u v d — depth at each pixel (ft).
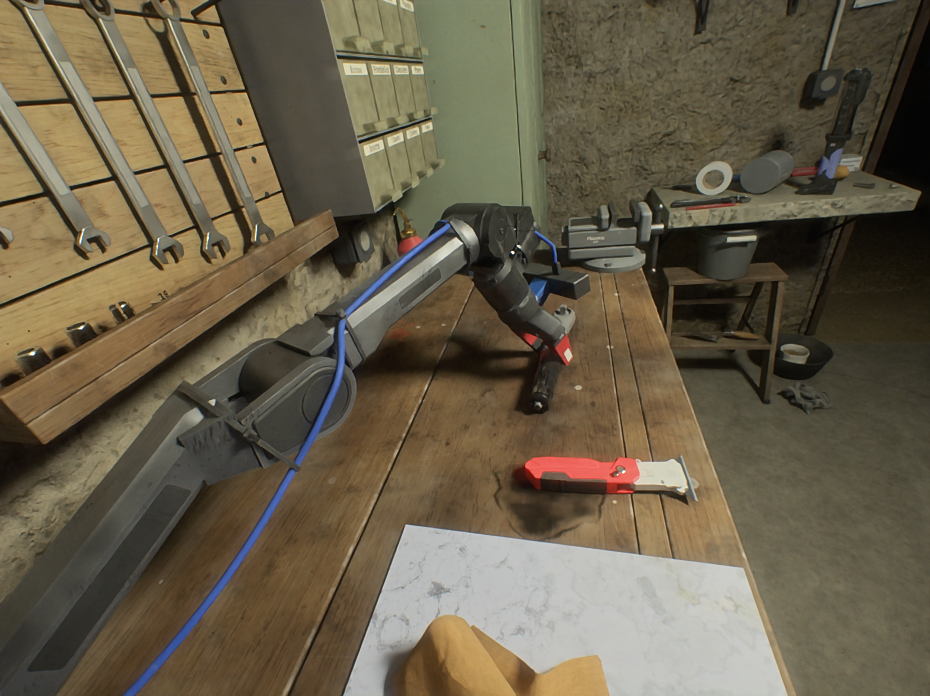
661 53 4.994
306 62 1.896
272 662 1.148
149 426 0.863
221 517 1.612
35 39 1.171
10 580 1.245
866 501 4.171
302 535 1.485
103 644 1.263
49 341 1.202
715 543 1.237
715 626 1.050
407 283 1.231
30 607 0.712
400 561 1.330
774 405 5.441
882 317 6.669
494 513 1.440
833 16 4.466
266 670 1.134
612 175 5.811
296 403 0.936
